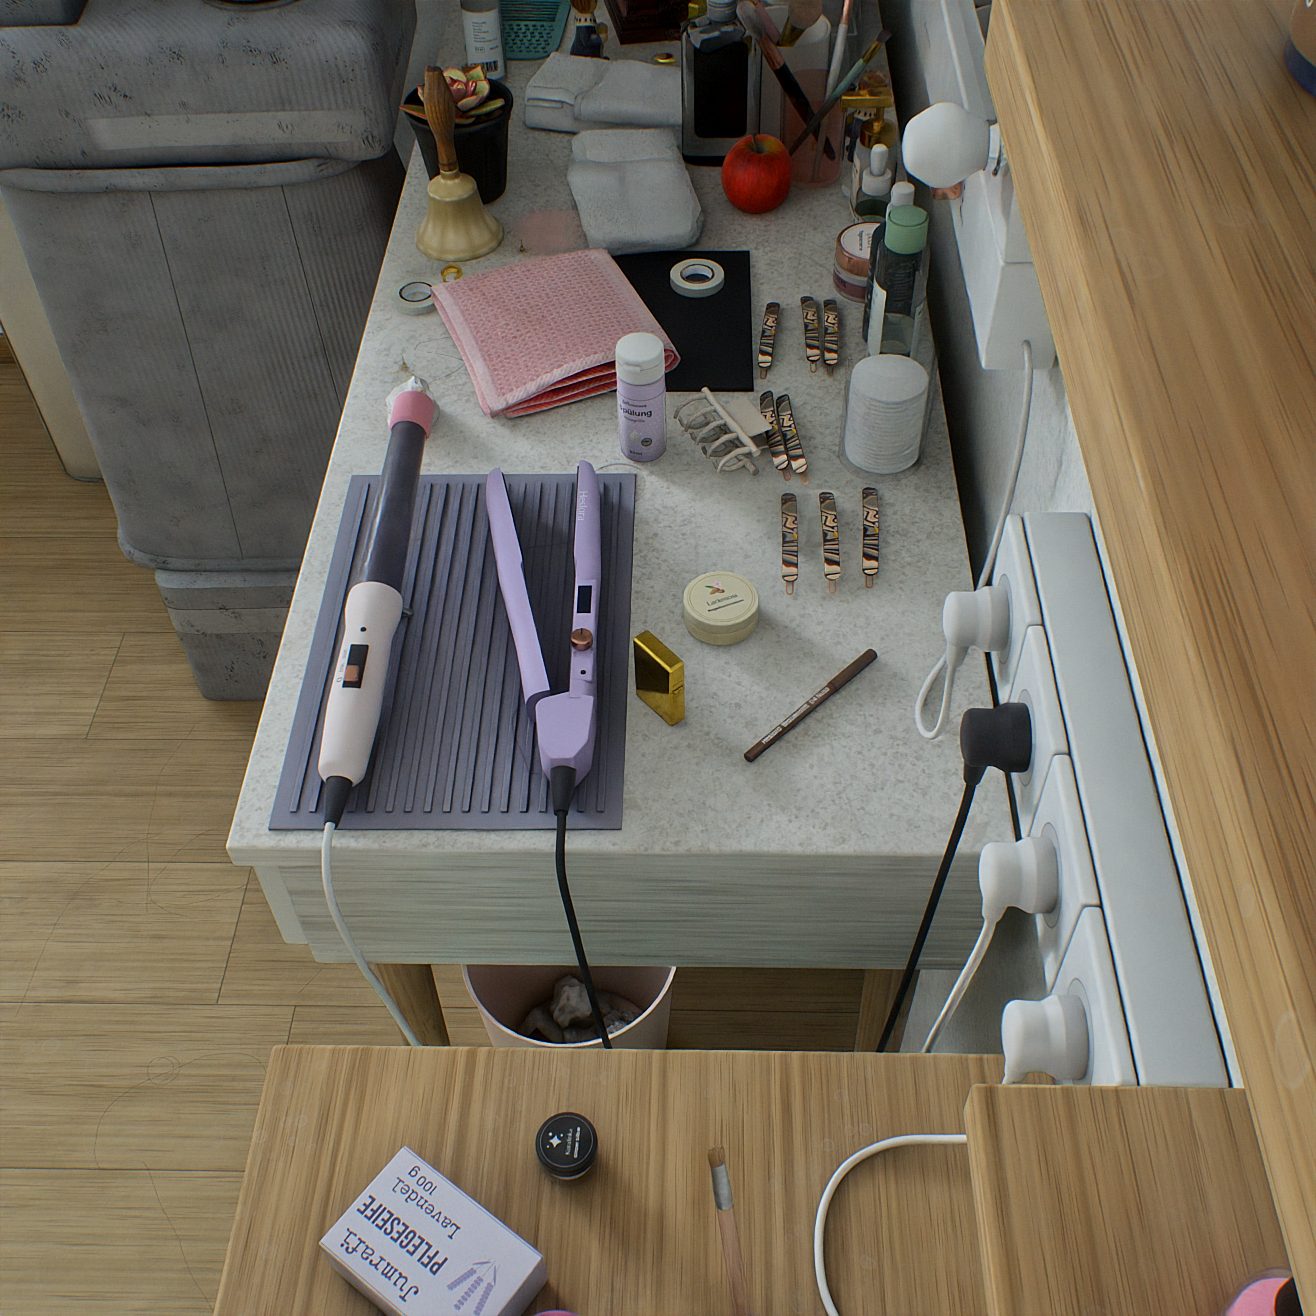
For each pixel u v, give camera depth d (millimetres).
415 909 943
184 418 1657
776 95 1389
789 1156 752
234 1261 723
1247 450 207
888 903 924
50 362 2091
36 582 2120
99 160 1442
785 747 930
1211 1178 419
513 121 1469
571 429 1145
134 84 1385
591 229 1264
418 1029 1128
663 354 1055
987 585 1089
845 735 935
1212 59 283
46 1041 1634
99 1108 1579
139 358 1603
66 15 1385
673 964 989
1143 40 289
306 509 1752
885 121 1274
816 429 1139
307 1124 769
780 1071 783
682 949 974
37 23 1384
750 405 1124
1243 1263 403
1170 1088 437
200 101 1399
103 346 1602
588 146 1346
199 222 1484
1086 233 244
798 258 1297
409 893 929
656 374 1057
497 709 951
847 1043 1611
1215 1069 580
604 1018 1589
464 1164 753
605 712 947
